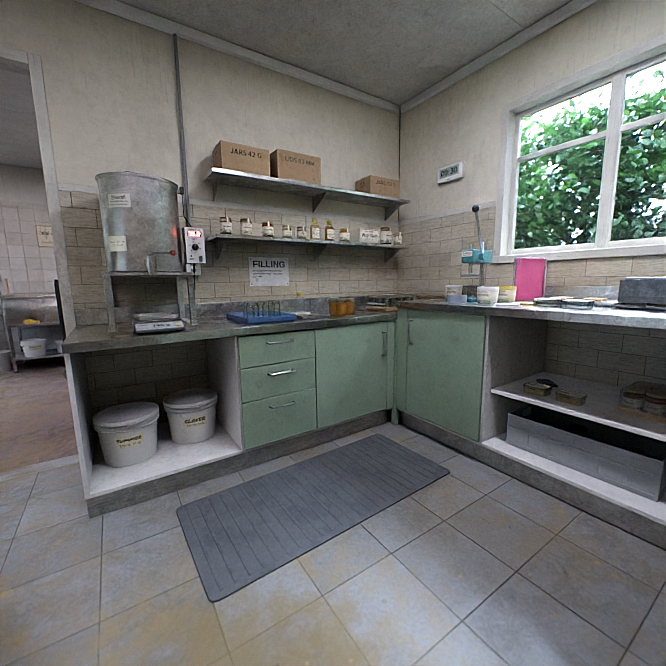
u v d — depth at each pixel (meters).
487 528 1.341
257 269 2.321
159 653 0.902
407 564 1.177
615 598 1.036
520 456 1.639
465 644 0.914
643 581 1.092
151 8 1.758
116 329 1.571
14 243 4.097
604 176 1.792
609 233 1.810
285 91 2.283
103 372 1.901
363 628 0.961
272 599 1.054
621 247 1.693
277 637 0.940
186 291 2.091
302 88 2.347
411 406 2.165
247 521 1.393
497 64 2.135
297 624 0.975
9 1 1.522
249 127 2.182
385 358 2.203
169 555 1.231
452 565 1.170
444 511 1.444
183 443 1.812
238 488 1.618
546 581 1.100
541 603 1.026
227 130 2.110
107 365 1.908
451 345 1.859
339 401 2.035
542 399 1.602
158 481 1.563
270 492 1.582
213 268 2.163
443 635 0.938
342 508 1.465
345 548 1.252
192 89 1.975
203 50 1.980
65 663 0.880
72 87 1.680
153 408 1.726
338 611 1.012
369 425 2.267
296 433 1.893
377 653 0.896
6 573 1.159
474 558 1.197
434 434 2.090
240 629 0.963
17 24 1.545
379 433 2.191
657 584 1.080
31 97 2.570
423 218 2.745
